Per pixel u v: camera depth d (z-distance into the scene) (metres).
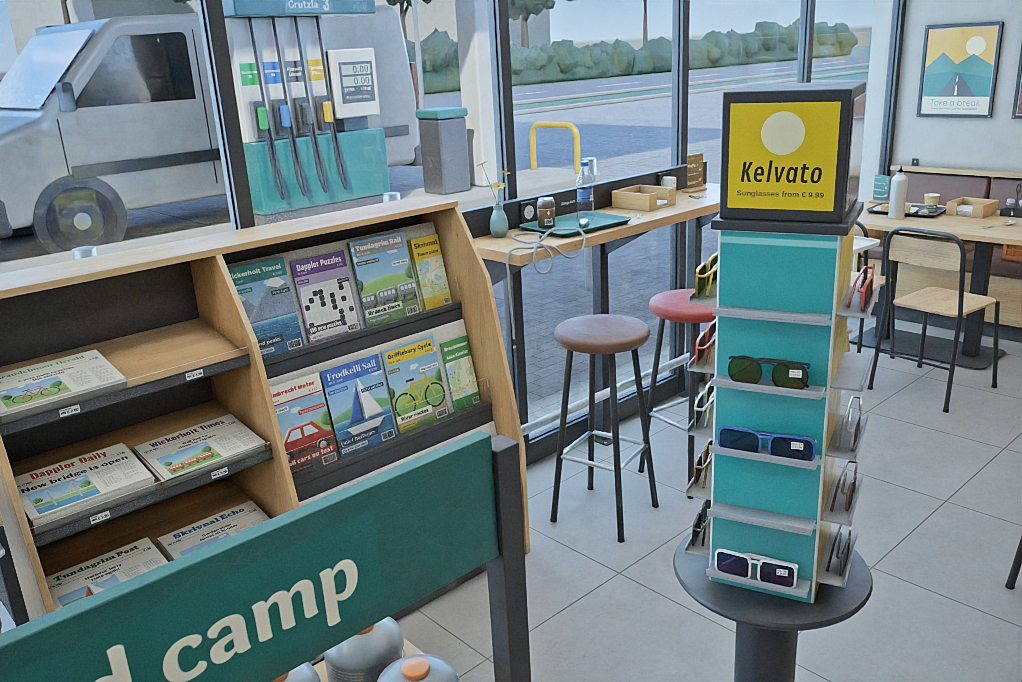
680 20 3.833
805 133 1.208
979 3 4.925
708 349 1.431
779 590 1.401
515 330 3.507
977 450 3.657
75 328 2.316
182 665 0.772
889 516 3.199
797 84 1.316
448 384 2.954
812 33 4.568
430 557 0.956
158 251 2.339
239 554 0.789
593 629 2.668
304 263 2.654
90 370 2.164
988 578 2.812
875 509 3.250
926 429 3.872
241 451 2.349
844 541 1.525
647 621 2.692
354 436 2.693
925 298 4.210
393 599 0.931
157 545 2.405
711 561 1.495
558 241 3.040
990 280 4.848
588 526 3.238
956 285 4.991
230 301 2.352
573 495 3.466
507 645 1.073
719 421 1.405
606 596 2.824
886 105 5.403
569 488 3.523
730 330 1.348
